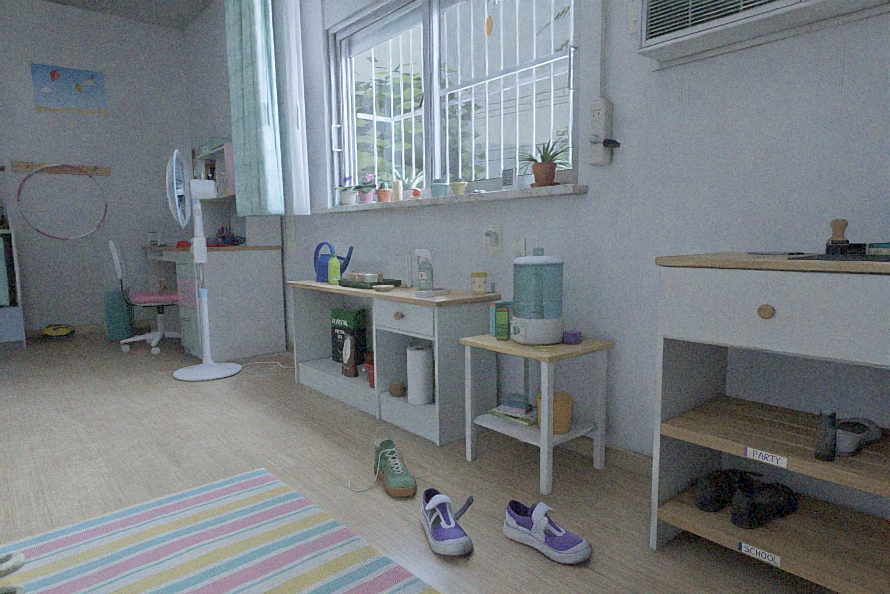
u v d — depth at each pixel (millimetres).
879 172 1295
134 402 2736
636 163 1763
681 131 1644
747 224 1526
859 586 1072
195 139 5102
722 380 1570
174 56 5055
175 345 4182
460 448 2092
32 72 4412
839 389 1394
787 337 1115
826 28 1346
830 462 1115
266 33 3002
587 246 1932
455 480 1820
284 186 3256
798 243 1435
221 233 4381
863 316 1016
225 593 1249
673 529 1455
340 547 1425
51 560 1387
